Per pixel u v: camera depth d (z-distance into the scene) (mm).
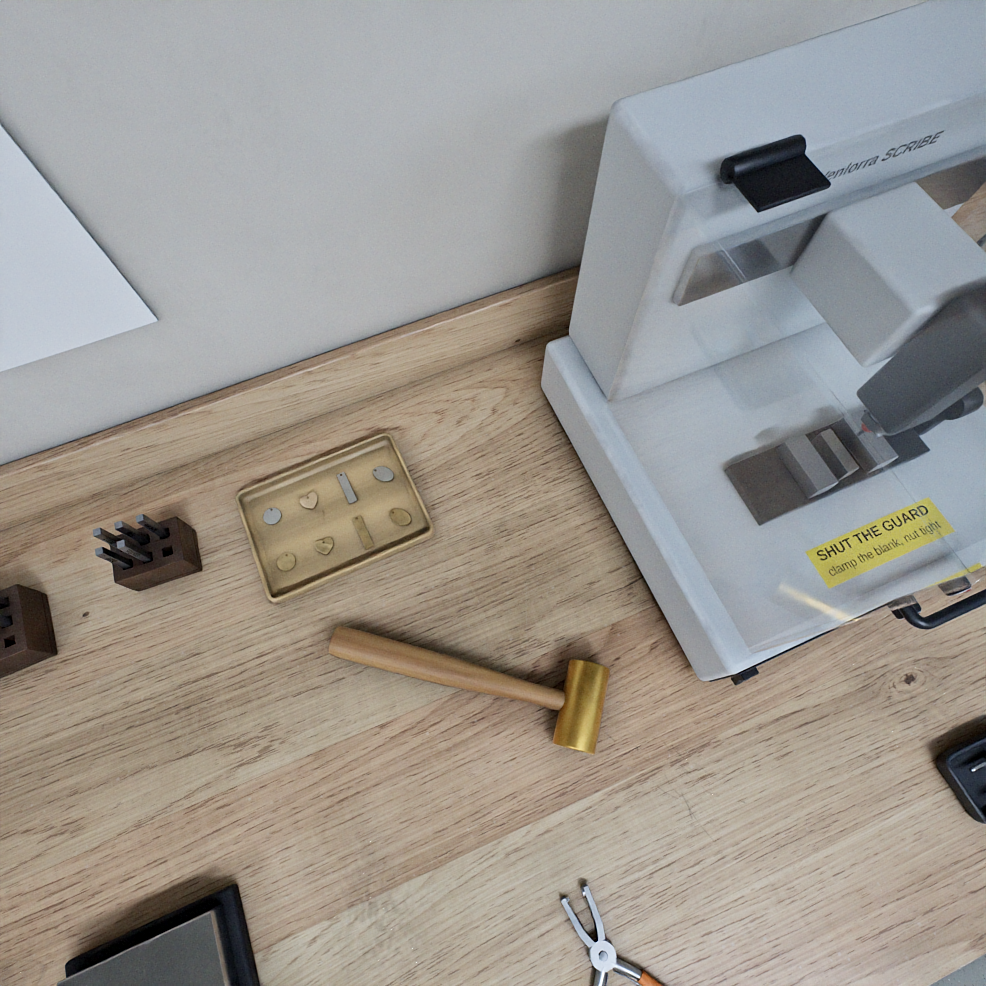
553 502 513
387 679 459
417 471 526
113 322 382
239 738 444
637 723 444
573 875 408
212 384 474
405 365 533
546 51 343
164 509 516
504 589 485
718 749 437
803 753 435
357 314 470
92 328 379
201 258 371
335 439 540
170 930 373
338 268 422
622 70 373
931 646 462
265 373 487
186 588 489
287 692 457
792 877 405
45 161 292
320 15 284
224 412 490
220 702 454
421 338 508
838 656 460
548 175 423
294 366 487
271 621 478
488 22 316
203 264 375
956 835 413
